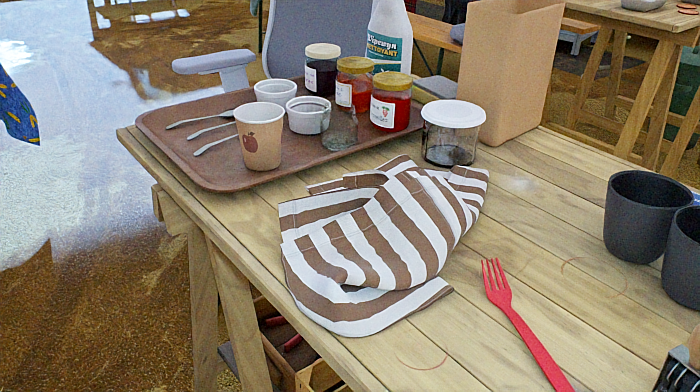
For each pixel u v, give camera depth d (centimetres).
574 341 53.9
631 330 55.3
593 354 52.5
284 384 110.6
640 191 66.5
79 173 232.0
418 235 61.6
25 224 199.9
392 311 56.2
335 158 81.3
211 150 86.0
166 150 81.6
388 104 89.1
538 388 49.0
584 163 85.6
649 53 393.9
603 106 307.2
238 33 415.7
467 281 61.2
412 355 52.0
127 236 195.0
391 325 54.8
